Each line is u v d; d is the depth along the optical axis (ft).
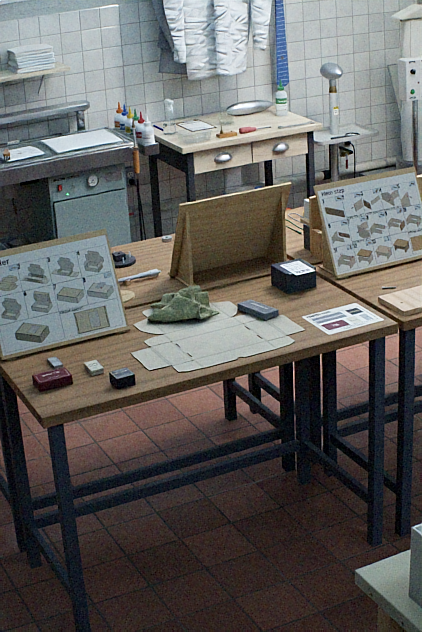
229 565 13.129
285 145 19.467
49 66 18.726
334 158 21.049
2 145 19.226
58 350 12.030
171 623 12.192
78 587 11.604
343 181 13.507
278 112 20.221
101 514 14.278
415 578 7.673
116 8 19.459
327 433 14.553
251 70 21.004
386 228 13.681
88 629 11.841
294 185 22.238
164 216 21.228
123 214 18.900
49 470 15.339
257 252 14.121
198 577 12.947
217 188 21.519
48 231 18.758
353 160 22.647
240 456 14.159
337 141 20.363
